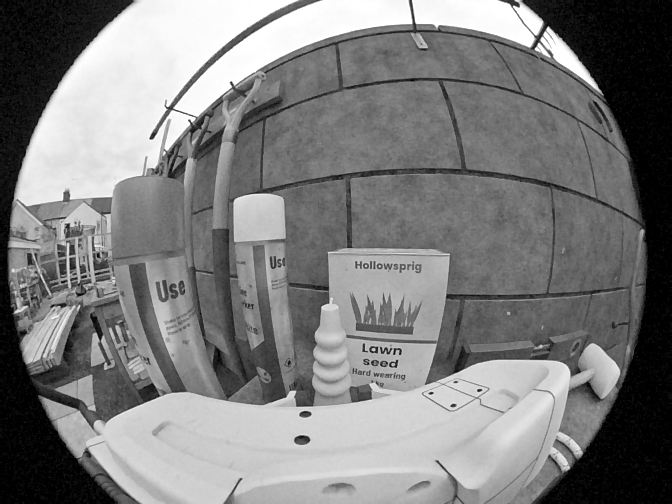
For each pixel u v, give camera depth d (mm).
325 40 264
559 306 158
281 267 201
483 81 158
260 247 181
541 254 182
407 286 214
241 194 443
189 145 418
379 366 241
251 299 187
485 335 251
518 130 158
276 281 195
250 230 176
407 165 278
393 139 278
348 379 190
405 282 214
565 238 143
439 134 241
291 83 336
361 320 241
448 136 234
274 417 59
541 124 117
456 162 239
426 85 222
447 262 192
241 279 189
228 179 329
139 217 66
